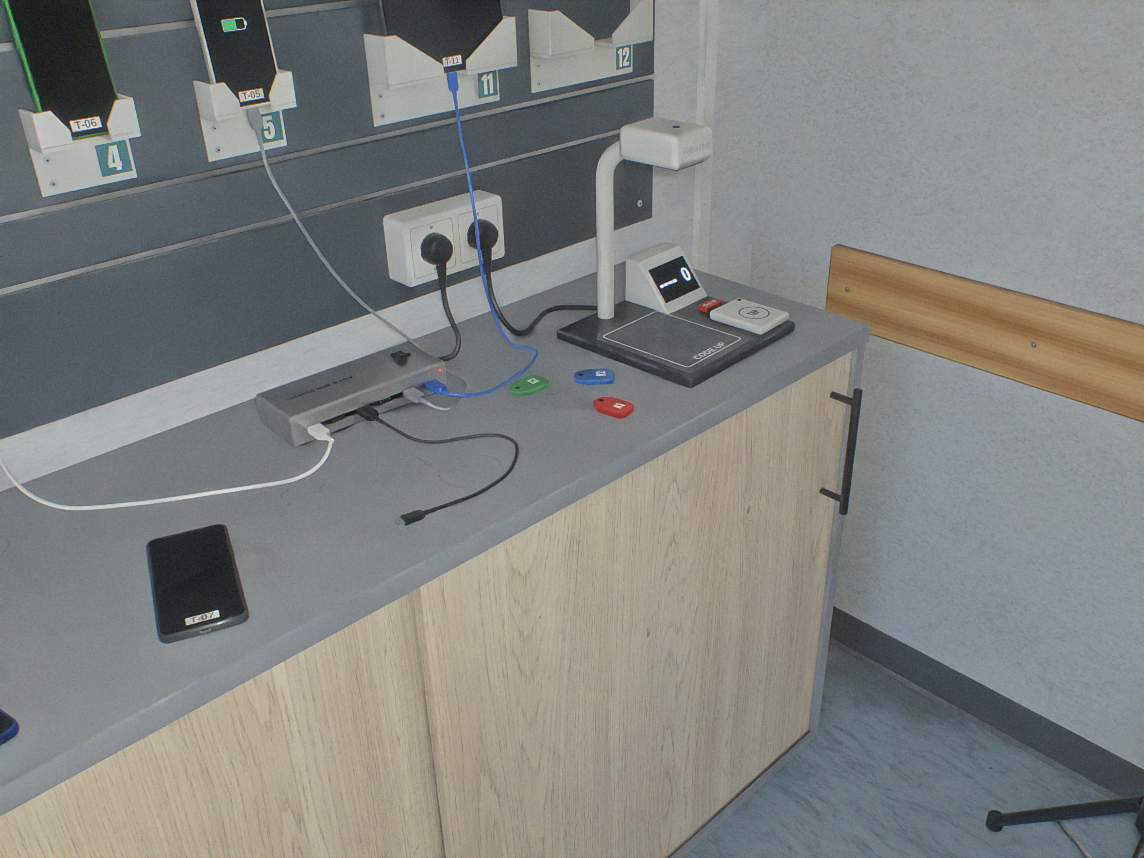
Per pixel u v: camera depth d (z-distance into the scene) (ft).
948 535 5.686
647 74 4.807
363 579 2.974
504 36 4.011
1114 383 4.658
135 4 3.167
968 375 5.249
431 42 3.825
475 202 4.191
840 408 4.605
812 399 4.401
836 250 5.478
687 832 4.981
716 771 4.976
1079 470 4.997
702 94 5.165
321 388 3.748
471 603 3.308
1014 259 4.859
